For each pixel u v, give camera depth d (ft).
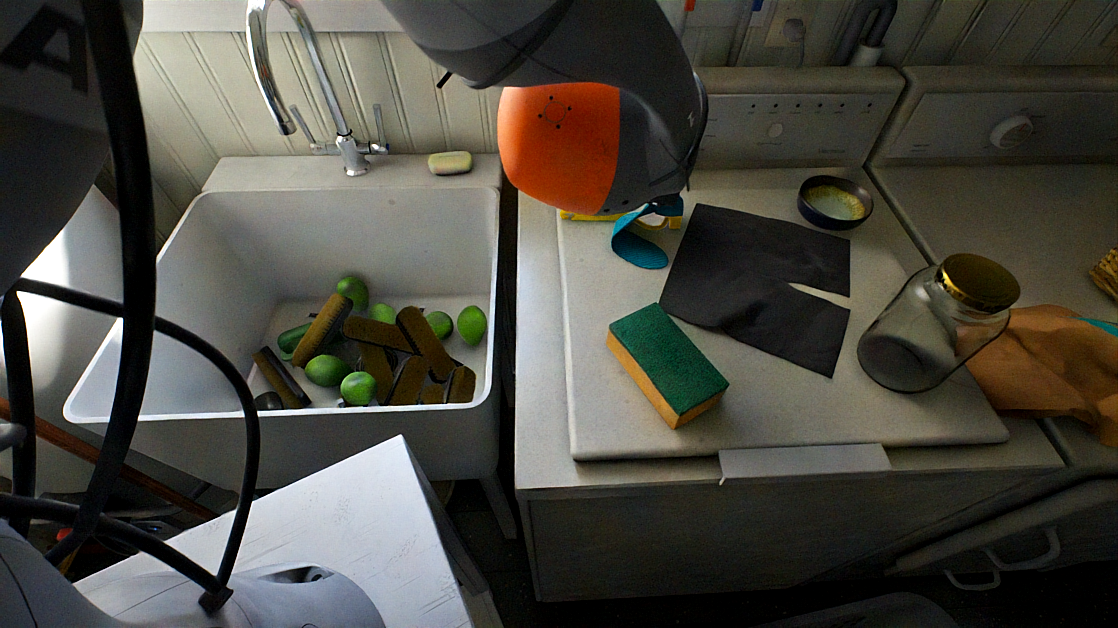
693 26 2.862
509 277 4.486
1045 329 2.177
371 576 1.581
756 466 1.888
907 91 2.888
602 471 1.957
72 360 2.717
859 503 2.292
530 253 2.685
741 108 2.843
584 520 2.276
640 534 2.536
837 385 2.129
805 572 3.701
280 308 3.841
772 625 3.462
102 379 2.374
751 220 2.758
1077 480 2.319
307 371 3.212
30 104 0.383
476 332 3.485
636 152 1.260
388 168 3.302
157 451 2.478
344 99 3.097
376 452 1.832
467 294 3.945
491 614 3.840
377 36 2.816
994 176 3.197
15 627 0.492
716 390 1.929
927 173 3.201
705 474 1.959
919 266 2.686
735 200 2.872
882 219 2.916
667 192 1.381
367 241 3.489
